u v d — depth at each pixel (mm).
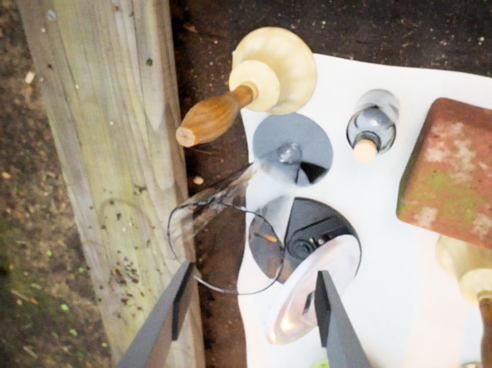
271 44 354
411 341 497
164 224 417
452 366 498
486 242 334
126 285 480
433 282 448
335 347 143
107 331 536
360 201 424
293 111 391
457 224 333
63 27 342
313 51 368
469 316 456
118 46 336
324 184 426
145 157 383
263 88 329
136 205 415
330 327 155
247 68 329
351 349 132
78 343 1799
